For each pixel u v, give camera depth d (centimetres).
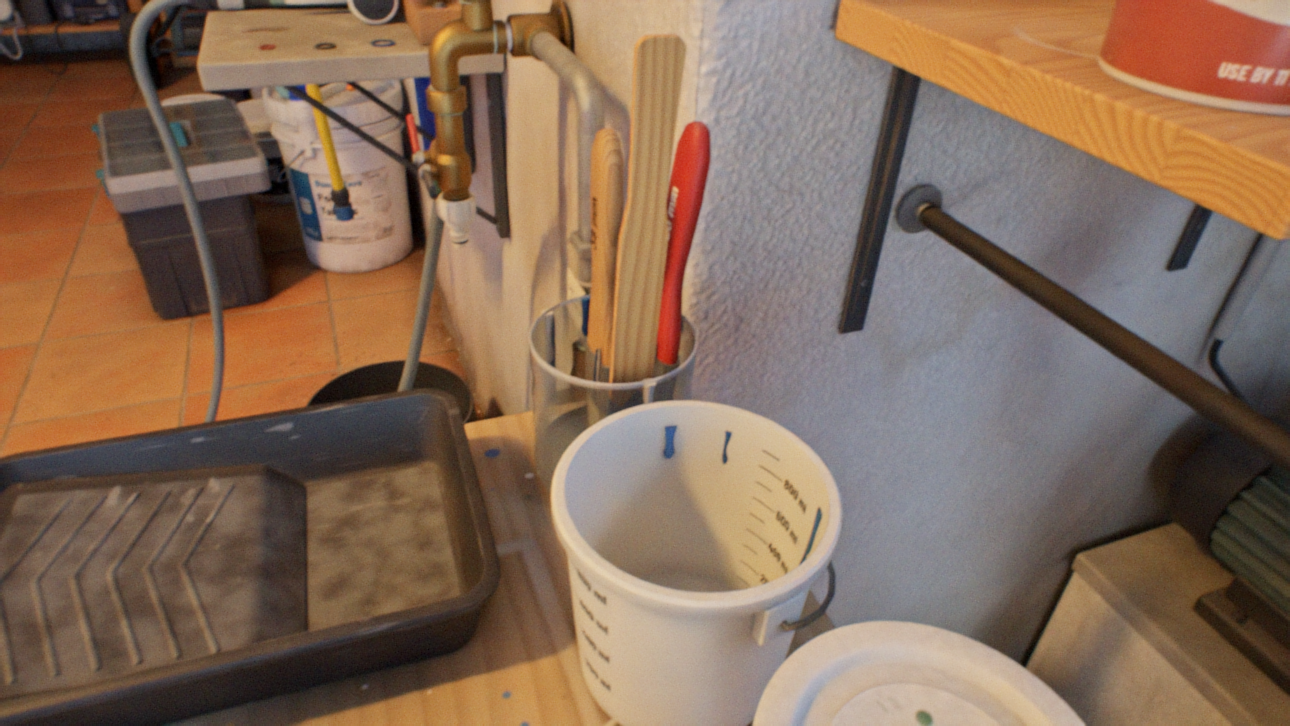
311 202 213.9
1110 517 105.8
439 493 51.5
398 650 40.3
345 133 203.1
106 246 232.8
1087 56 40.8
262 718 39.1
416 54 95.6
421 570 46.4
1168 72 34.8
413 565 46.7
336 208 156.9
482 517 43.3
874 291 67.9
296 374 186.6
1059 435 90.6
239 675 37.5
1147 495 106.3
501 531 49.4
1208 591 100.7
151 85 110.4
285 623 42.1
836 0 52.4
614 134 42.0
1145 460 101.0
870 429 77.8
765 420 40.3
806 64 54.2
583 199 65.5
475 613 41.2
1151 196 73.8
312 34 100.3
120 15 354.4
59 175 271.7
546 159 91.1
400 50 95.9
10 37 379.1
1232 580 95.1
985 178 65.5
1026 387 83.4
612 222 43.7
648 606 31.7
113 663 37.7
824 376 71.4
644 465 42.5
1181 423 99.0
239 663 35.8
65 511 44.6
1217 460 92.4
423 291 102.3
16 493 45.0
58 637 38.3
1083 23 47.2
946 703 27.9
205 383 182.5
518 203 109.5
